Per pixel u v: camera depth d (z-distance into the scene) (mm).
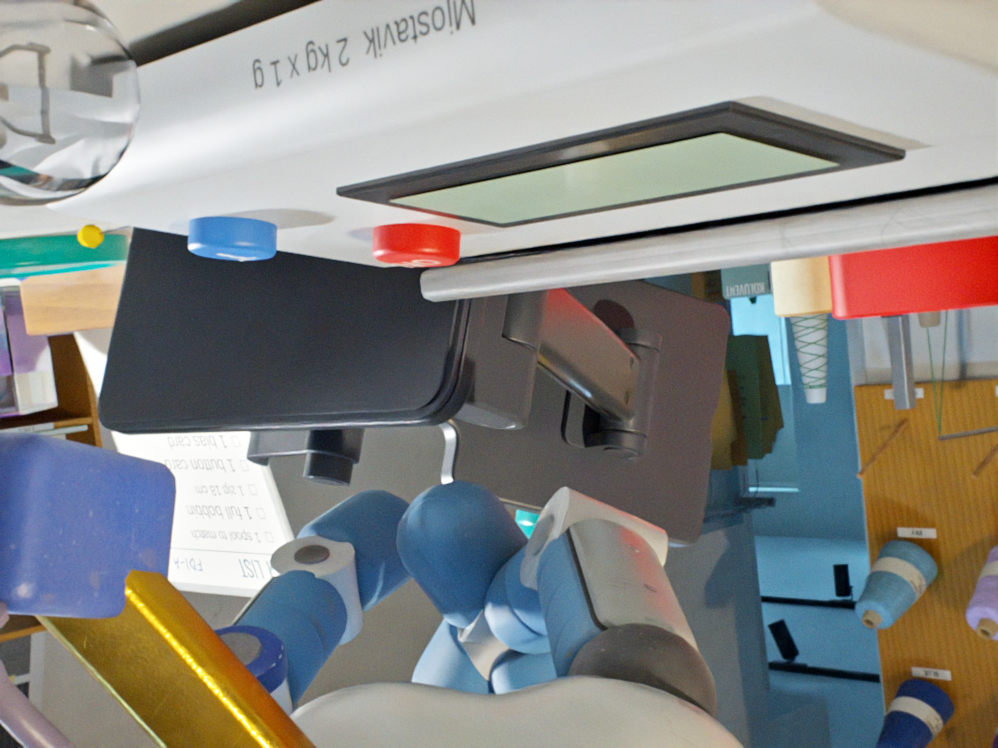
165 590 167
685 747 181
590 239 245
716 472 4462
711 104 153
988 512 2594
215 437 962
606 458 388
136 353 364
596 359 348
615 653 194
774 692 4960
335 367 311
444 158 181
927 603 2697
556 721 182
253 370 330
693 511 398
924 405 2645
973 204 189
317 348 317
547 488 379
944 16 133
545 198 194
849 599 7207
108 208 221
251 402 328
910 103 152
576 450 384
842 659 6317
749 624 4590
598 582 215
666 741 180
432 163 183
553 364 329
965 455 2607
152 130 194
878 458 2721
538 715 184
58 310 701
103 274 668
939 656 2697
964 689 2674
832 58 137
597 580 216
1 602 149
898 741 2606
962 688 2676
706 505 4427
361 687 192
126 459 163
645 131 160
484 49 150
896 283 419
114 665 166
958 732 2695
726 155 168
